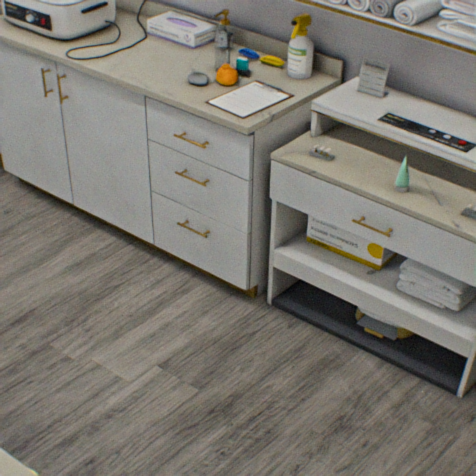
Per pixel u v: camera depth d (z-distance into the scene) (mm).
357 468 2714
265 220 3126
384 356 3088
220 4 3240
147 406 2912
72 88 3252
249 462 2730
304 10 3016
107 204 3526
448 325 2842
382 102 2854
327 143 2915
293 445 2788
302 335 3202
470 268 2598
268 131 2869
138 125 3127
